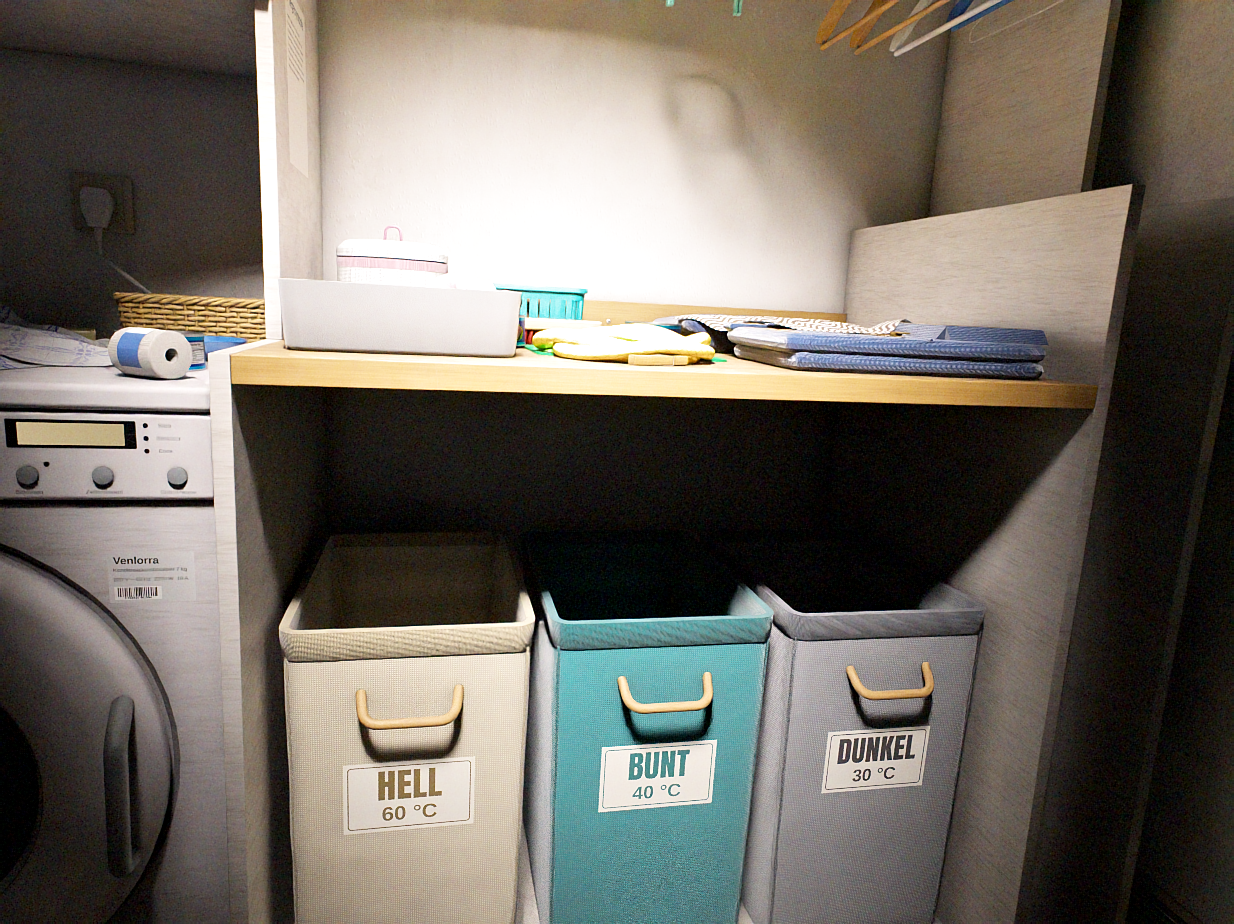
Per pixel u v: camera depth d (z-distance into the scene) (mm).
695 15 1376
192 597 806
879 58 1458
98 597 787
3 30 1093
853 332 1049
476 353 856
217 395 742
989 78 1368
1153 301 1051
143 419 758
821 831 1115
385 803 970
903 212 1524
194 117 1249
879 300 1408
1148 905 1144
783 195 1468
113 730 738
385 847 982
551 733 1014
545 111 1354
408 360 773
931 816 1150
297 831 955
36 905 784
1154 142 1145
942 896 1221
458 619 1347
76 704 756
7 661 736
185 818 847
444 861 1003
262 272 1310
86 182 1227
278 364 748
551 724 1012
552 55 1340
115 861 747
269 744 936
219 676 826
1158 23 1142
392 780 966
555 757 1009
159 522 786
